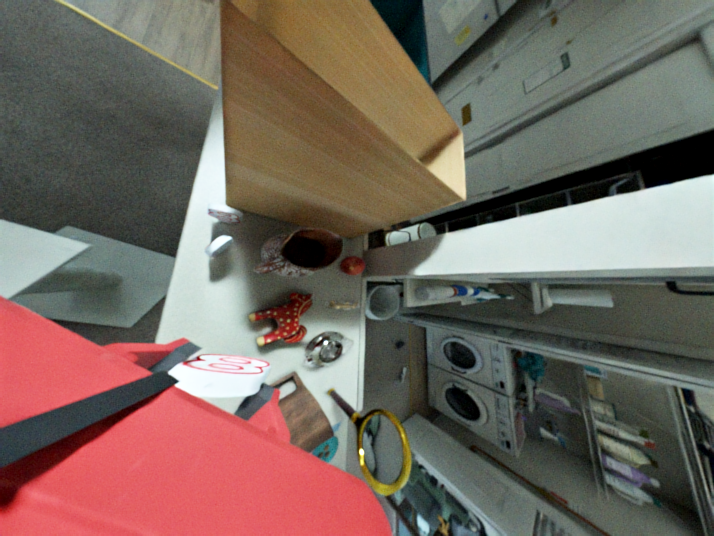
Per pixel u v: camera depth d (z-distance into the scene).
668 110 0.975
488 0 1.482
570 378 1.729
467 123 1.860
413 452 1.491
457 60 2.072
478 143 1.723
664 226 0.169
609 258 0.191
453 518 1.203
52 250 0.303
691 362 0.812
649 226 0.175
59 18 0.774
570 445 1.672
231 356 0.132
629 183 1.302
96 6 0.845
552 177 1.306
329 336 0.432
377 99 0.263
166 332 0.273
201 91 1.066
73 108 0.768
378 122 0.299
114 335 0.763
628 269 0.191
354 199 0.290
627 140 1.067
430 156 0.357
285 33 0.198
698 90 0.917
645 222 0.177
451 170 0.310
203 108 1.062
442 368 2.030
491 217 1.856
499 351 1.615
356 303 0.512
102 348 0.062
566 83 1.285
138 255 0.825
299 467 0.066
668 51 1.012
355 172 0.222
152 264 0.849
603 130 1.147
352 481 0.075
